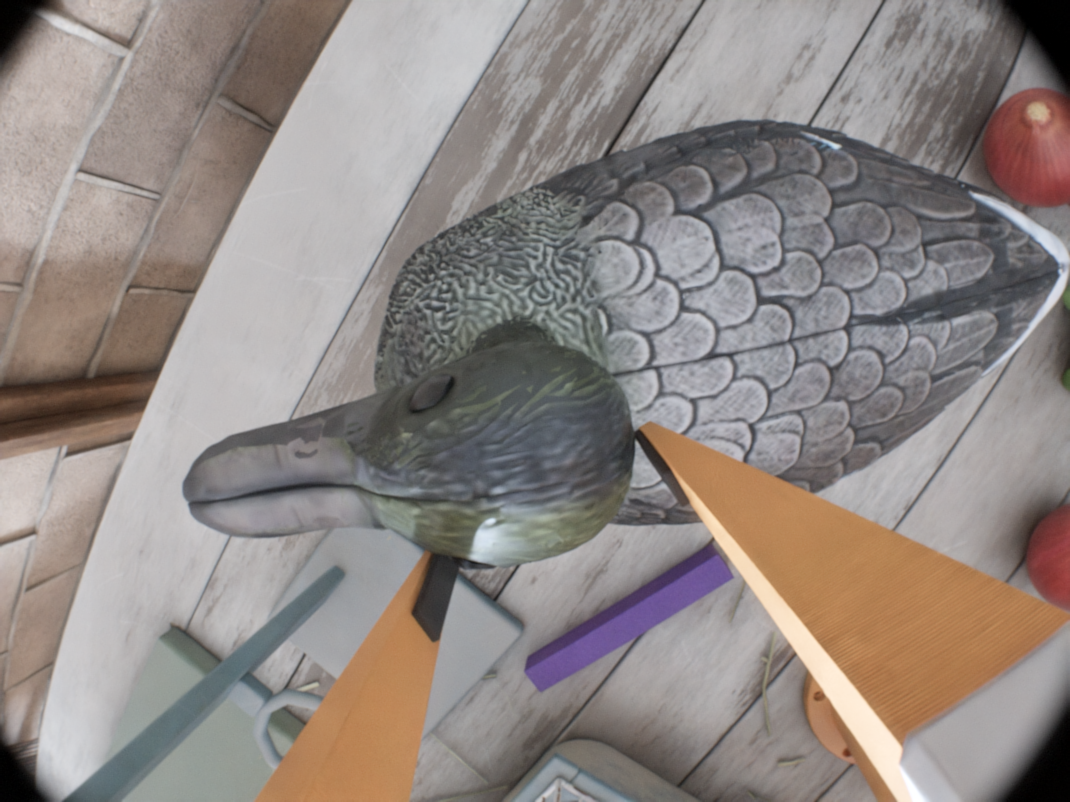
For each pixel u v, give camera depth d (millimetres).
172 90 821
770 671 357
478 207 347
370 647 96
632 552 360
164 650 396
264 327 375
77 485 1142
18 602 1108
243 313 376
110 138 770
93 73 678
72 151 724
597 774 332
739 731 365
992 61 291
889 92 304
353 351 369
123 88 737
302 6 954
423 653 104
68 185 745
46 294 819
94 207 817
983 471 323
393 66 342
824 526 55
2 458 795
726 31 313
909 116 304
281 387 378
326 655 387
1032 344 309
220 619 410
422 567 126
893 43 300
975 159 301
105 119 741
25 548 1067
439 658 375
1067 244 298
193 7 756
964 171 304
